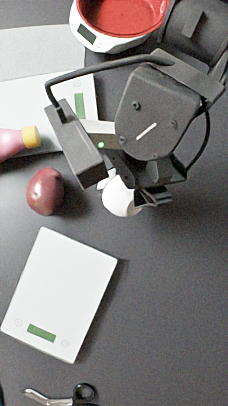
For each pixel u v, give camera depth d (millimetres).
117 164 282
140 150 206
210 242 446
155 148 199
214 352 439
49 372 433
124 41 398
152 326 439
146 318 439
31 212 443
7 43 452
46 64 451
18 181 445
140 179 269
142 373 435
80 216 444
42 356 434
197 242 446
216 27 170
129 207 326
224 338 440
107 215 445
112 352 436
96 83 454
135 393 434
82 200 445
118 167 281
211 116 455
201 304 442
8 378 431
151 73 177
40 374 432
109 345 437
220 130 454
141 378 435
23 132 388
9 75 449
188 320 440
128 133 199
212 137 453
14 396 429
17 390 430
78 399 423
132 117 188
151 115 182
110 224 444
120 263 442
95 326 437
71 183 446
